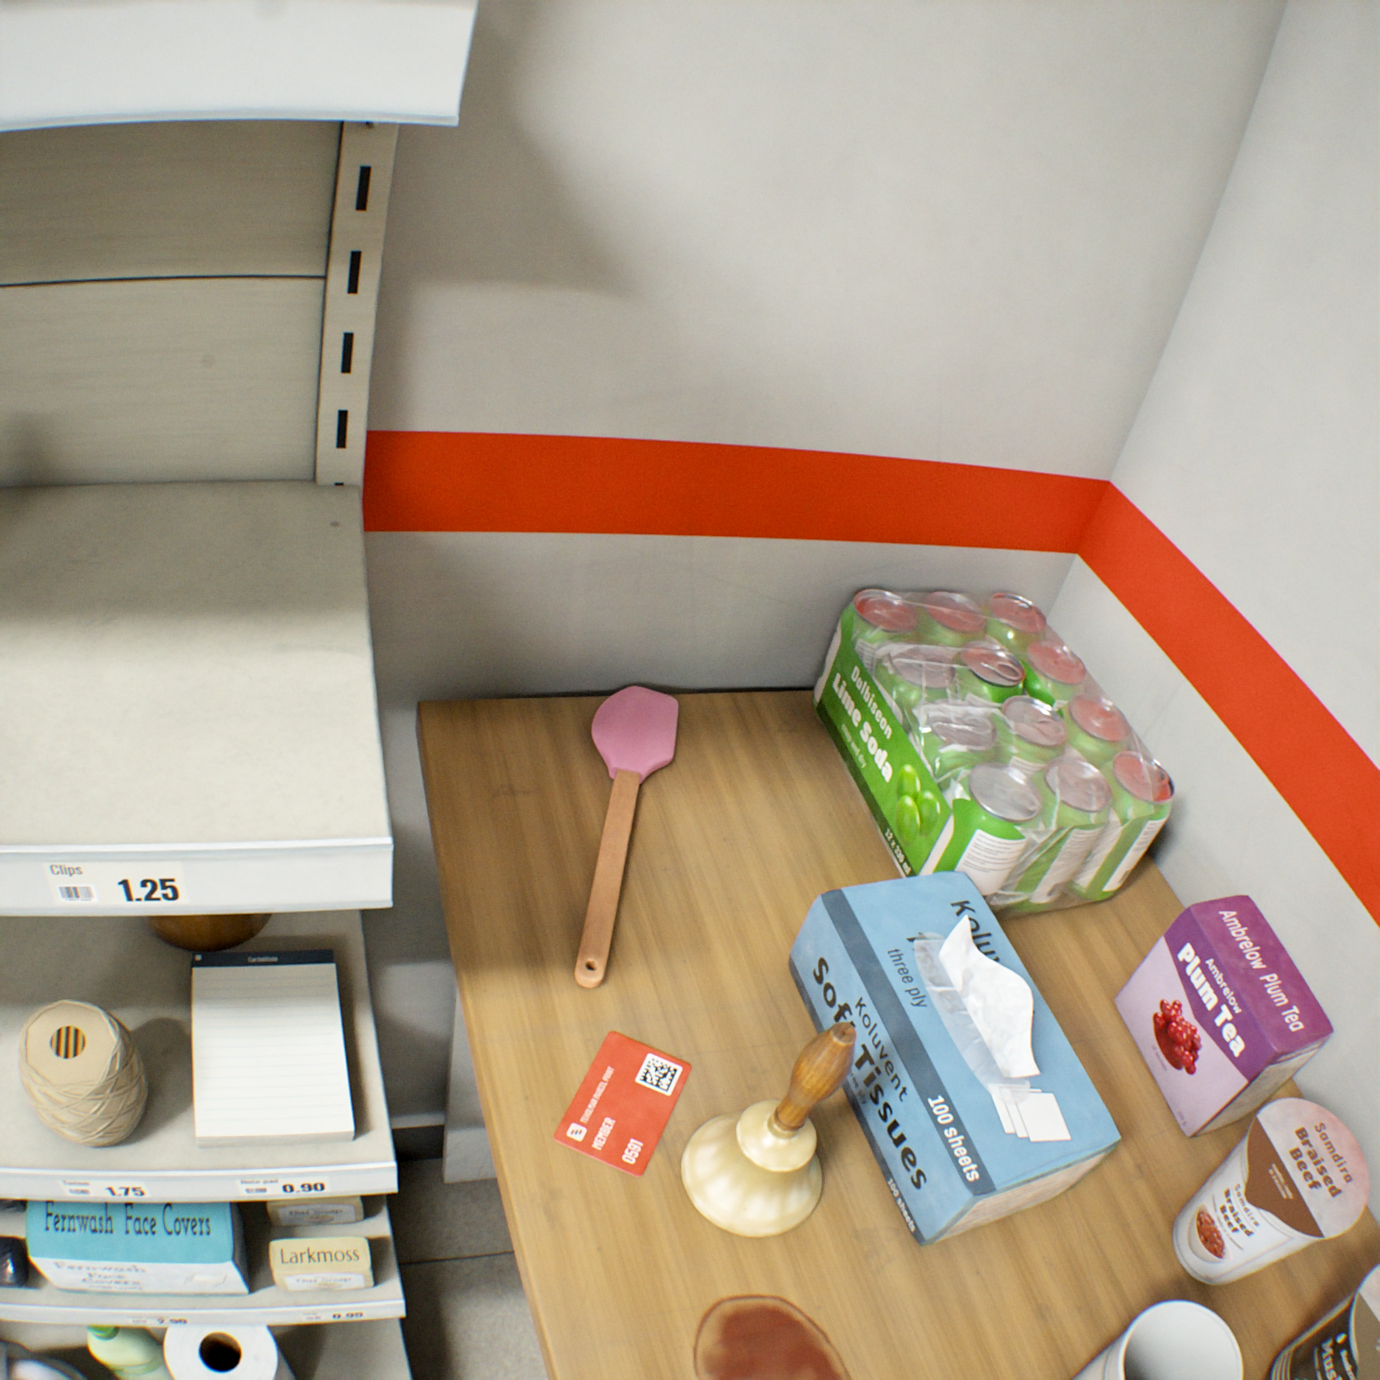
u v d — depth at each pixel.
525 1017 0.615
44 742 0.416
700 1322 0.483
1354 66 0.572
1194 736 0.810
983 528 0.892
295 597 0.535
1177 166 0.701
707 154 0.618
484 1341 1.174
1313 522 0.683
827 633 0.921
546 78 0.557
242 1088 0.613
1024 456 0.853
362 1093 0.652
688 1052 0.621
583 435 0.729
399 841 0.938
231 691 0.470
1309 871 0.690
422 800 0.913
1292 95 0.636
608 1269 0.499
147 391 0.555
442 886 0.698
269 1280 0.789
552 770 0.786
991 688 0.796
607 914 0.679
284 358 0.573
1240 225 0.715
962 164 0.664
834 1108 0.608
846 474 0.815
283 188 0.507
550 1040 0.607
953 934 0.619
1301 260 0.662
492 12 0.520
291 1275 0.756
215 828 0.407
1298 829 0.702
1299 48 0.616
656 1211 0.532
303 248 0.534
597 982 0.639
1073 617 0.956
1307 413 0.679
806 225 0.669
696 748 0.839
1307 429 0.680
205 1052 0.624
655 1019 0.635
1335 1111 0.641
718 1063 0.619
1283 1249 0.479
